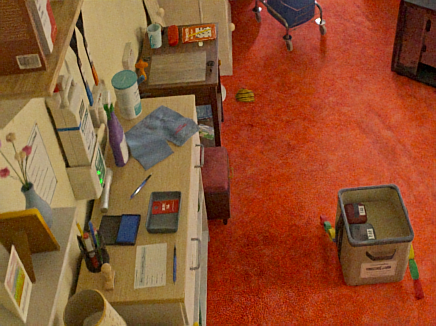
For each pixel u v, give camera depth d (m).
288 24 3.867
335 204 2.914
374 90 3.517
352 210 2.563
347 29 4.018
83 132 1.643
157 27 2.932
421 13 3.287
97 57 2.132
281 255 2.728
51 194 1.563
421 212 2.820
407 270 2.597
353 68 3.695
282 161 3.170
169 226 1.802
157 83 2.720
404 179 2.983
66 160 1.712
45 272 1.162
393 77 3.587
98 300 1.516
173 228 1.763
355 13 4.152
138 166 2.014
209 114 3.167
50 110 1.595
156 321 1.714
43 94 1.163
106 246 1.776
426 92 3.453
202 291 2.541
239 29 4.165
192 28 3.021
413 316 2.436
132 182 1.961
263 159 3.197
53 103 1.548
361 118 3.350
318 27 4.074
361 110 3.400
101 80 2.173
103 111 1.990
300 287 2.594
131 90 2.123
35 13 1.185
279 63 3.819
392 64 3.581
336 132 3.289
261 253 2.748
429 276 2.564
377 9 4.159
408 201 2.878
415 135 3.204
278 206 2.944
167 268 1.694
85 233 1.637
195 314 2.156
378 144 3.184
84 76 1.787
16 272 1.067
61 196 1.650
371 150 3.157
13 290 1.042
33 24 1.130
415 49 3.443
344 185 2.998
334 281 2.597
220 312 2.547
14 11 1.109
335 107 3.444
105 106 1.834
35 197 1.187
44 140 1.537
